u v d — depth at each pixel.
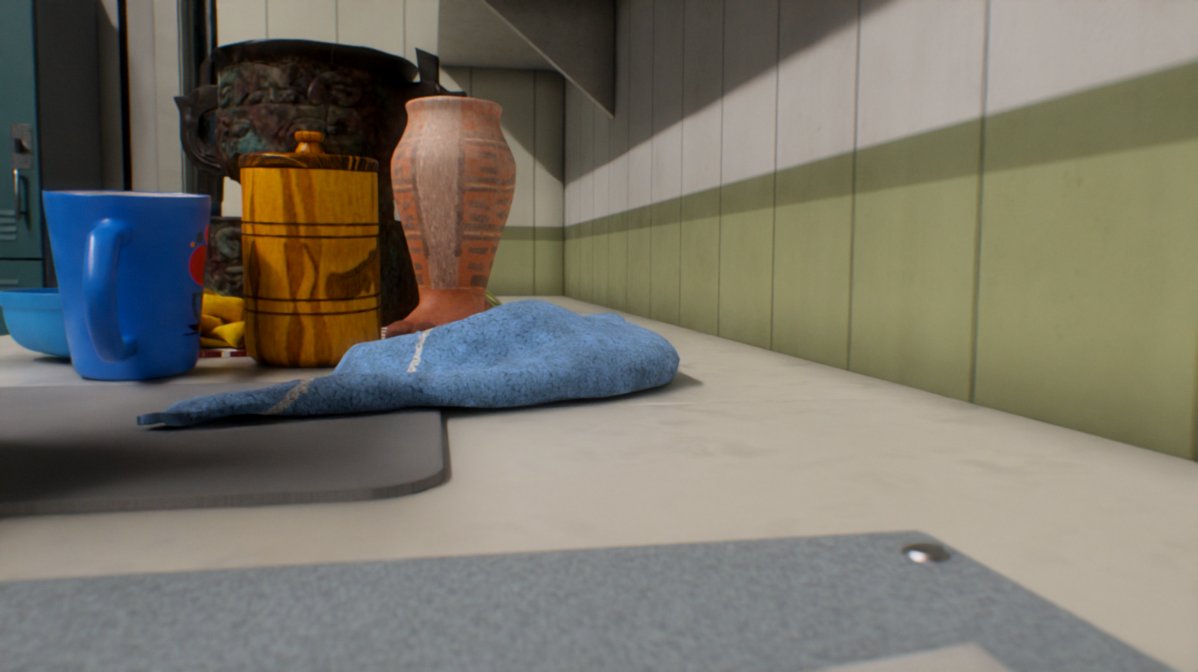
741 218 0.779
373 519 0.234
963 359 0.455
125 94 2.719
